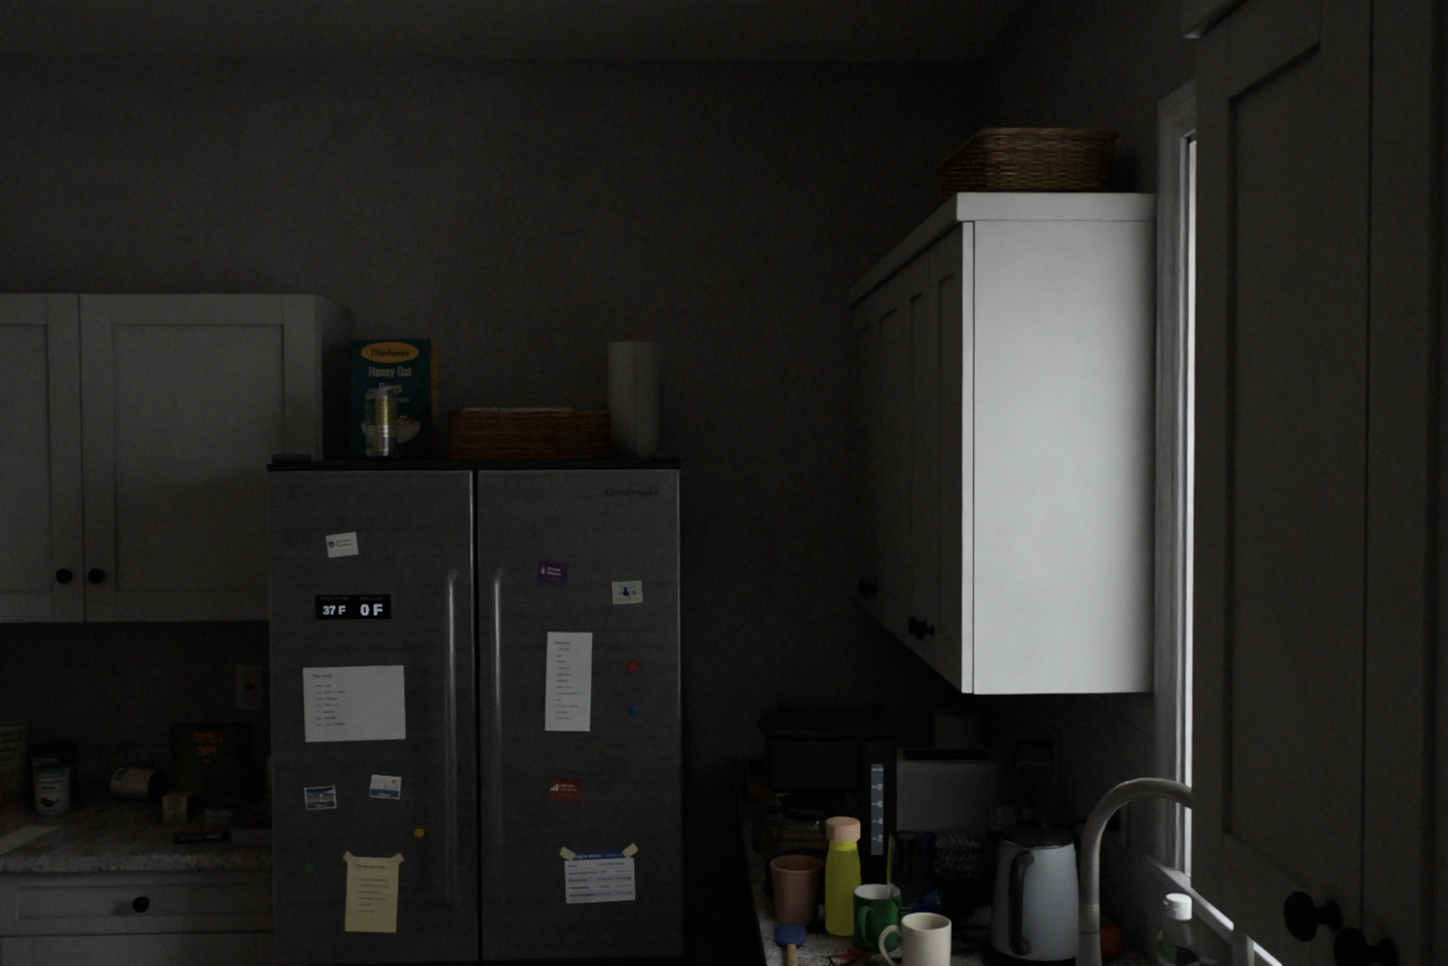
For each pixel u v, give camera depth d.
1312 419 0.999
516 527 2.730
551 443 2.986
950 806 2.852
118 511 3.145
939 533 2.392
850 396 3.536
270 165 3.452
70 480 3.130
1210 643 1.172
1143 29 2.281
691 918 3.562
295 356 3.144
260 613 3.159
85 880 2.894
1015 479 2.181
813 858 2.489
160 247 3.447
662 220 3.500
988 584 2.185
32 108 3.422
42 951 2.895
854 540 3.488
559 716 2.738
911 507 2.674
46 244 3.434
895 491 2.886
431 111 3.466
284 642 2.717
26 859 2.854
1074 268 2.175
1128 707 2.345
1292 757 1.035
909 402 2.667
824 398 3.534
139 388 3.138
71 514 3.133
